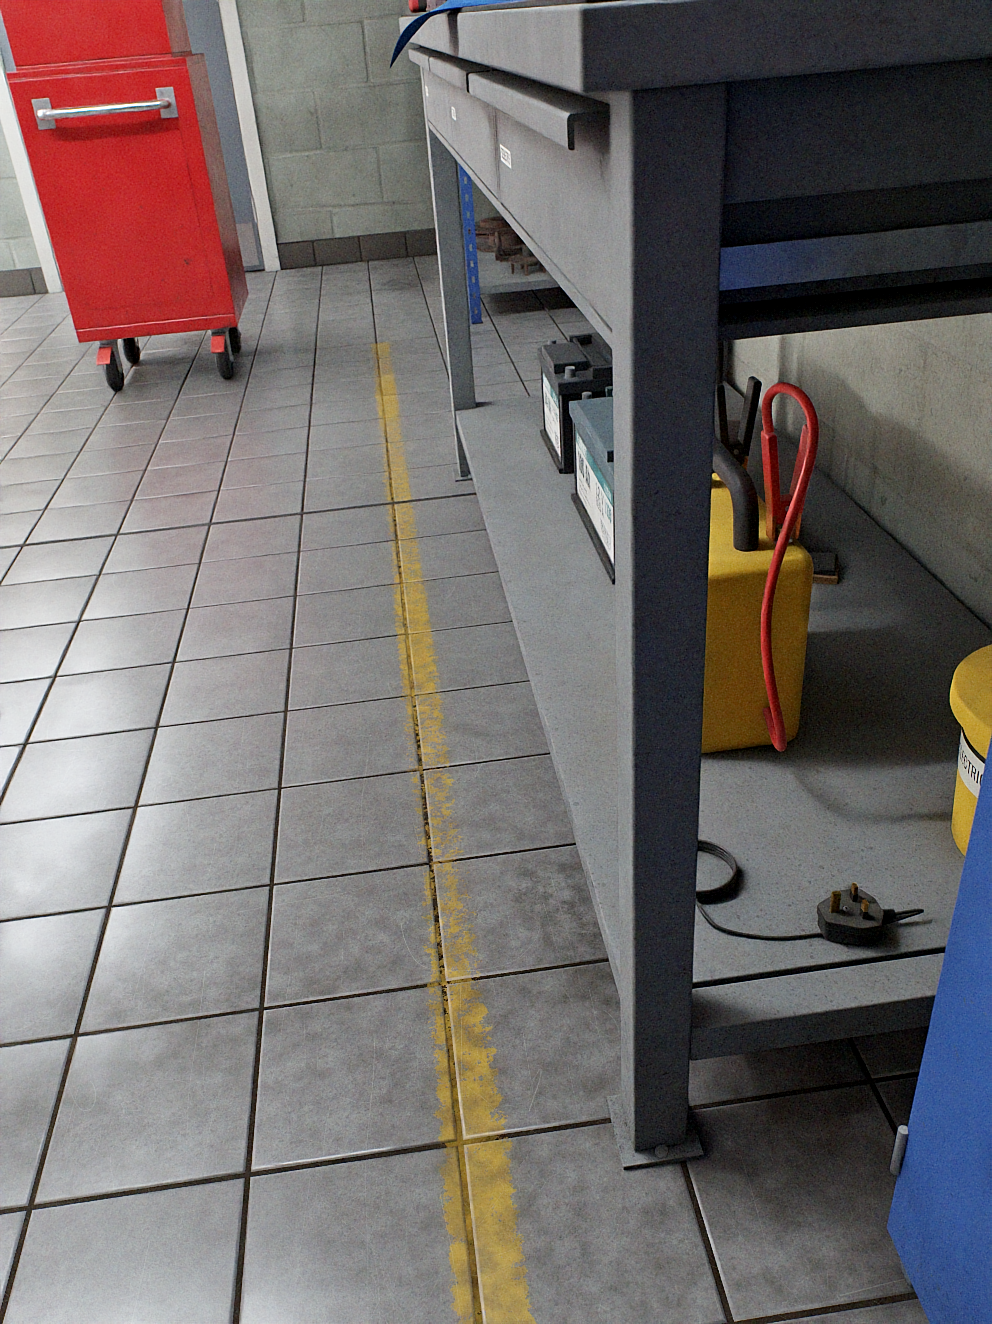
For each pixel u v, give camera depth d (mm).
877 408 1674
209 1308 885
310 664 1764
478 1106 1029
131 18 2722
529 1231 921
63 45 2735
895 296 667
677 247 565
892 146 561
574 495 1851
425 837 1372
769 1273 876
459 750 1527
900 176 569
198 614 1945
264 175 4439
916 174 569
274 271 4628
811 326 646
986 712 944
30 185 4359
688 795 760
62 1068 1104
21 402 3197
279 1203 959
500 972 1171
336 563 2085
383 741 1560
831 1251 887
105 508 2420
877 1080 1023
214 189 3001
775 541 1116
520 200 951
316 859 1351
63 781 1534
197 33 4169
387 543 2147
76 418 3020
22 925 1288
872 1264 876
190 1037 1126
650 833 774
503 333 3465
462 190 3376
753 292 648
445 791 1450
